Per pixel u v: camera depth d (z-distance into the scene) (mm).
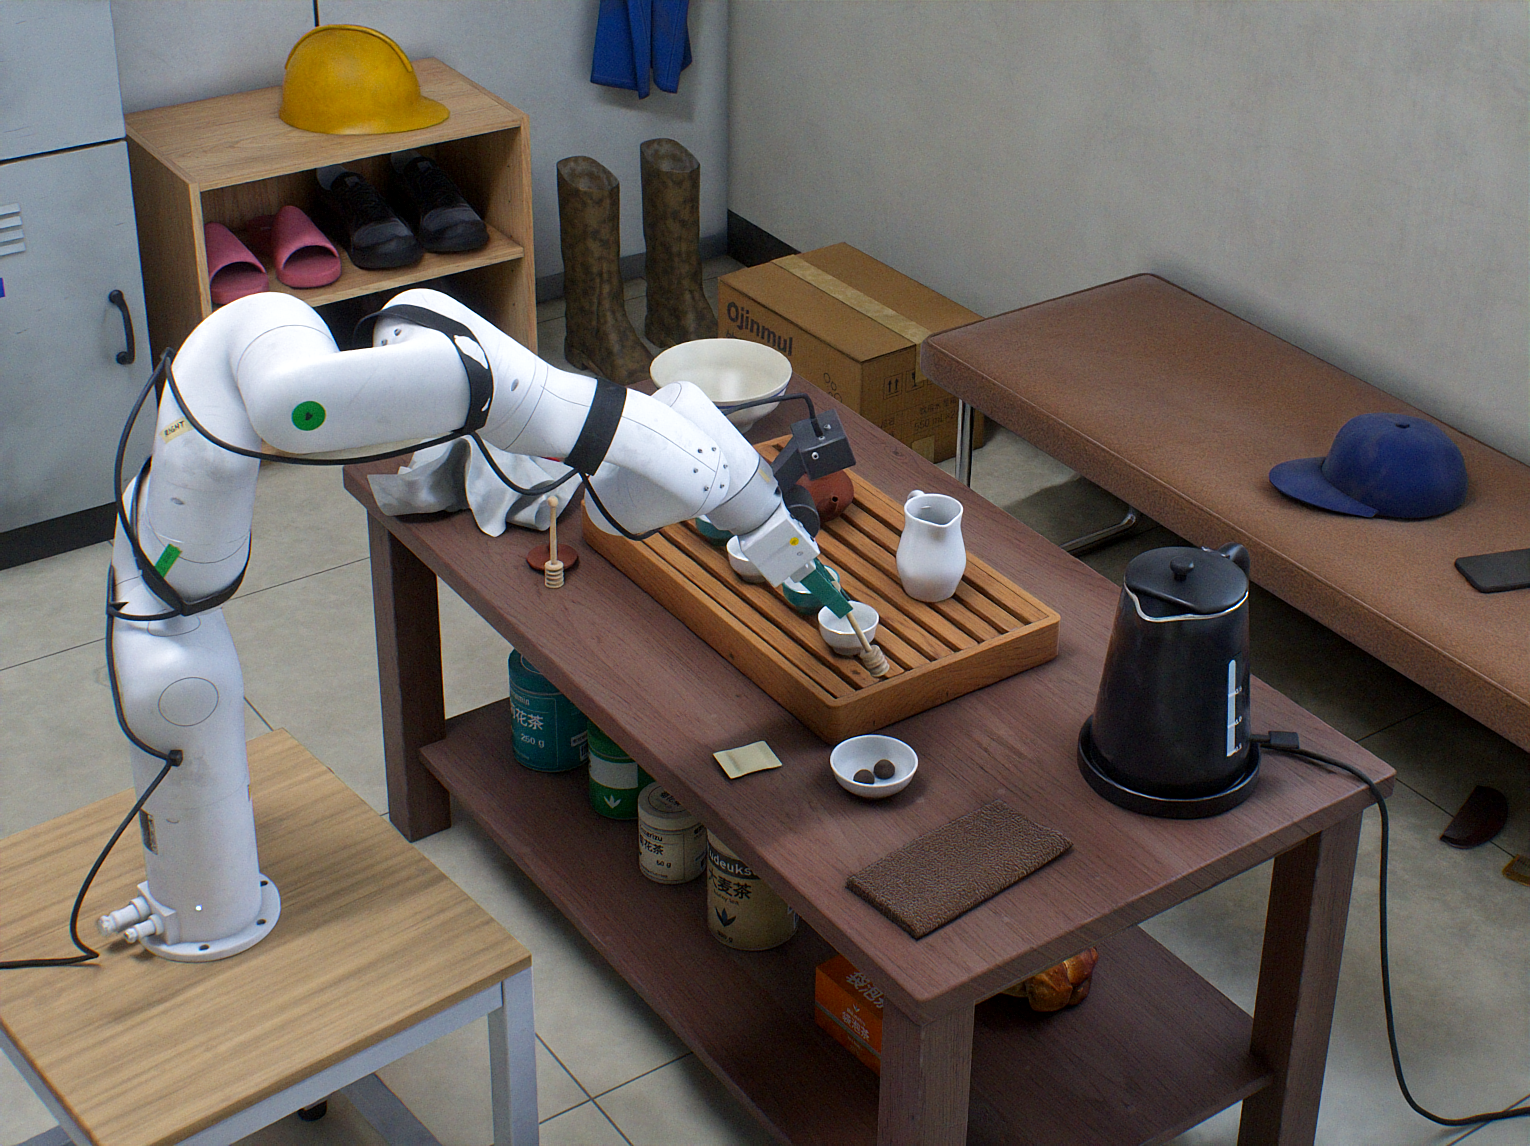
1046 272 3950
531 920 2936
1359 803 2376
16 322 3432
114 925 2107
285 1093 2002
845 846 2255
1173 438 3195
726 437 2192
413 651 2946
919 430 3963
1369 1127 2677
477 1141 2604
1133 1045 2578
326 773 2366
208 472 1937
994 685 2507
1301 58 3363
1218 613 2251
